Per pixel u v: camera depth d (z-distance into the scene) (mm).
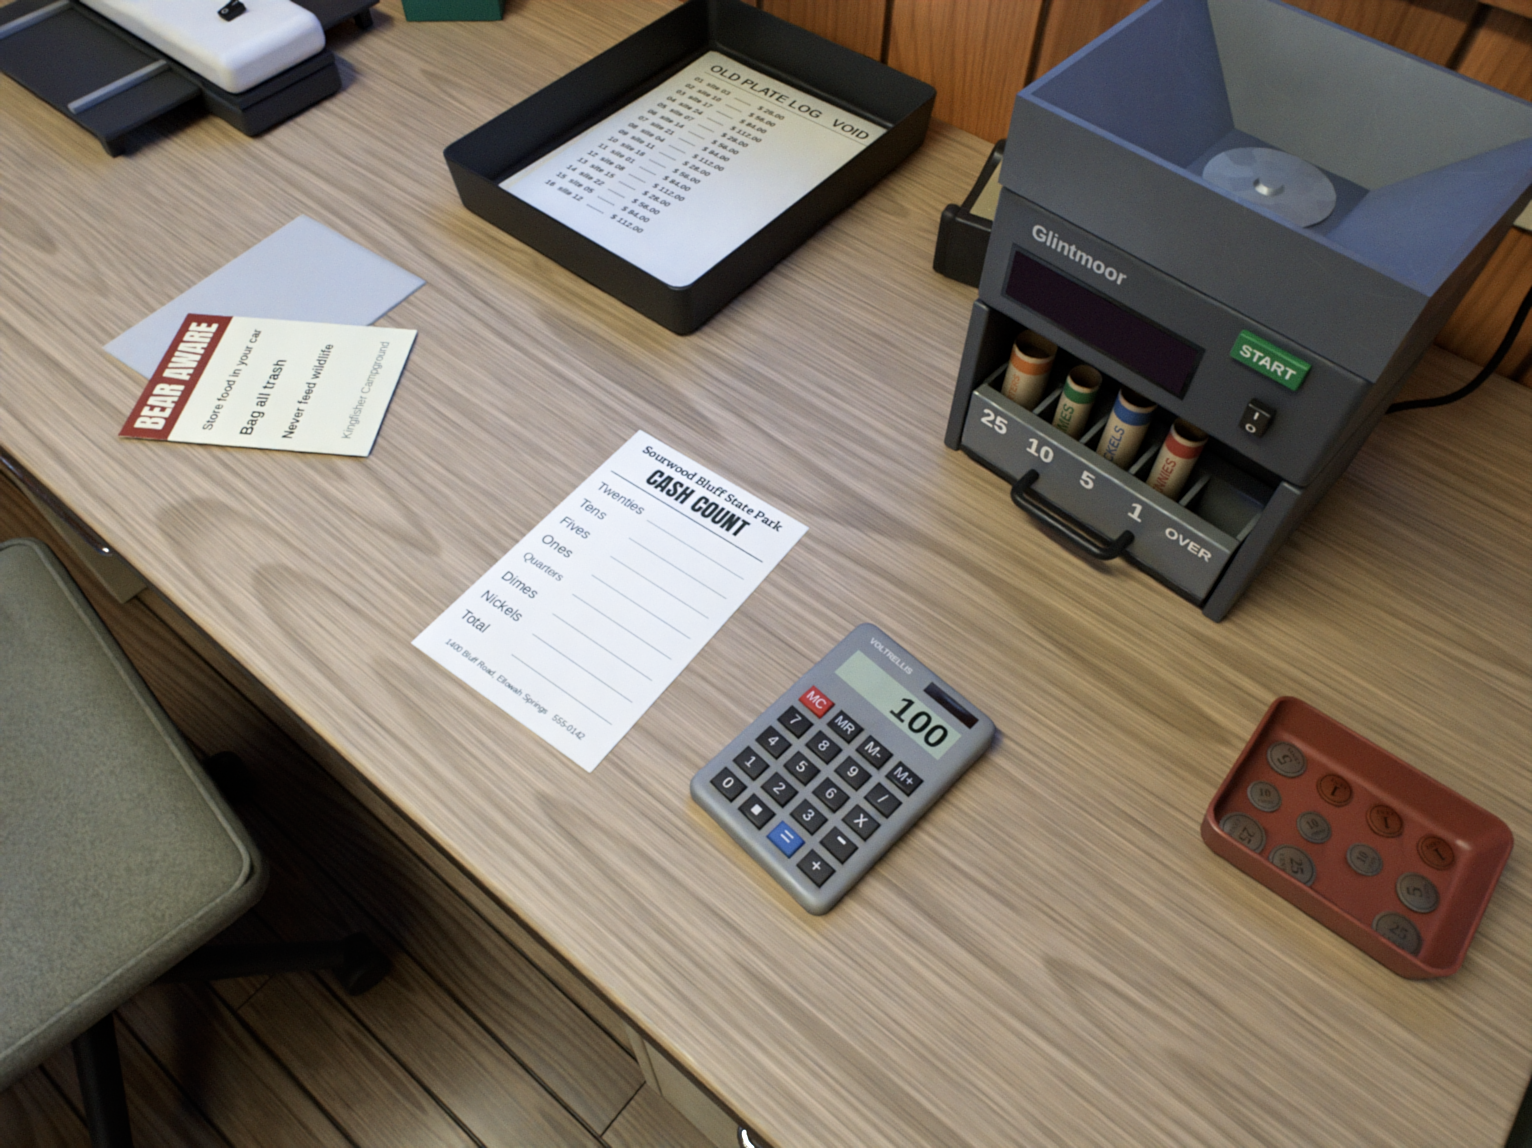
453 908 1307
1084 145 529
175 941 839
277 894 1314
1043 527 708
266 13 913
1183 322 551
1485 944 560
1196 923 564
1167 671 649
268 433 741
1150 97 579
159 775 904
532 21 1044
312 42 924
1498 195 501
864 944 556
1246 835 586
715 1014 536
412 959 1273
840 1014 537
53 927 832
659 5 1063
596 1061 1213
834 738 604
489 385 774
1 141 928
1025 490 689
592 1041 1225
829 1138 506
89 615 1003
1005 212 588
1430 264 476
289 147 928
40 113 951
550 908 565
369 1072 1204
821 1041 530
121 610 1539
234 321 802
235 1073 1202
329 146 929
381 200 889
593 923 561
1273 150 596
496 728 623
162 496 714
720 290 798
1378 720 632
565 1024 1234
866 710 612
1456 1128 512
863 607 672
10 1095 1187
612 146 922
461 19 1040
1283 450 556
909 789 584
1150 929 562
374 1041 1222
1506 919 567
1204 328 545
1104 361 603
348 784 1395
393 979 1260
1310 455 546
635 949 554
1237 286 518
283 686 636
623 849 583
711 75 983
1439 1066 527
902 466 736
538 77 991
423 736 619
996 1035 532
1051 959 553
